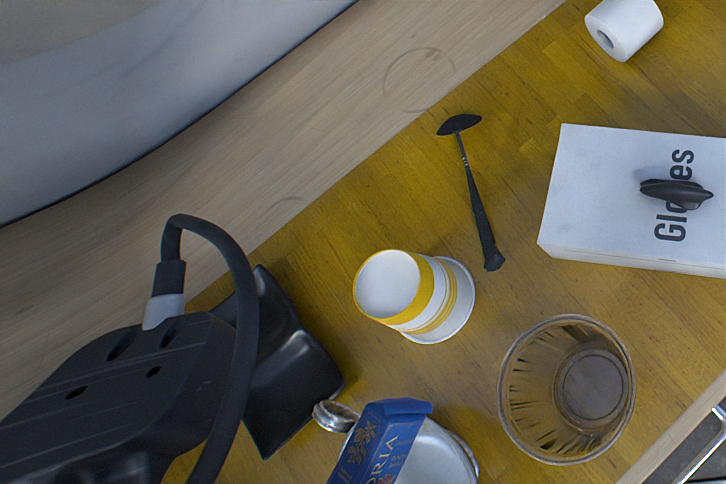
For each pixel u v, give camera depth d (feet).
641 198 1.625
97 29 1.710
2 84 1.713
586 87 2.010
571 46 2.079
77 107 1.831
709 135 1.907
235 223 1.911
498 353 1.688
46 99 1.779
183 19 1.833
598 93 1.997
